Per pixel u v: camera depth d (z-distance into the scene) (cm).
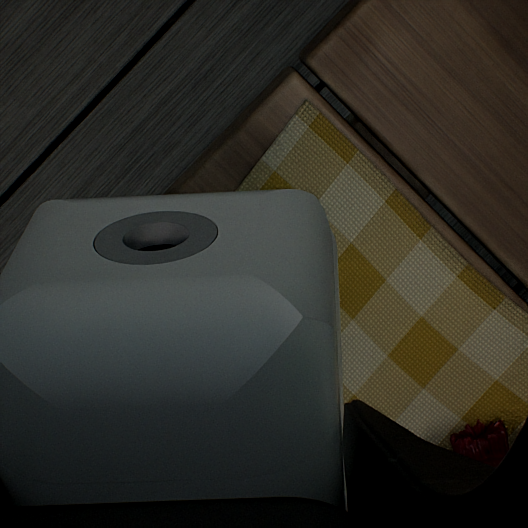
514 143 37.3
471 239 114.9
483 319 38.6
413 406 39.3
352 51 36.2
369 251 37.8
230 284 12.3
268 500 6.1
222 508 6.0
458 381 39.1
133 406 12.1
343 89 36.5
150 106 109.6
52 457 12.5
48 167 110.5
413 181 40.2
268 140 36.7
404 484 12.4
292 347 12.0
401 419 39.4
